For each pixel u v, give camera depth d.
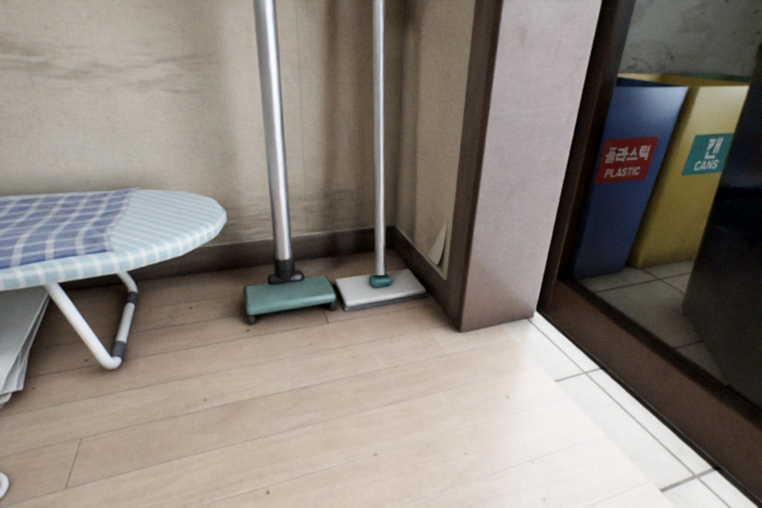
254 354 0.745
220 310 0.854
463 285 0.783
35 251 0.595
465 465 0.571
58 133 0.780
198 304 0.868
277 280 0.872
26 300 0.797
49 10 0.709
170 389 0.667
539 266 0.820
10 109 0.744
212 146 0.877
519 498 0.533
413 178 0.964
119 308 0.845
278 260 0.857
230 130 0.876
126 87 0.786
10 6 0.693
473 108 0.689
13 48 0.714
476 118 0.685
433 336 0.809
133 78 0.784
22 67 0.727
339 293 0.913
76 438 0.584
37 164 0.789
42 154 0.785
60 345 0.745
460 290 0.796
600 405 0.673
